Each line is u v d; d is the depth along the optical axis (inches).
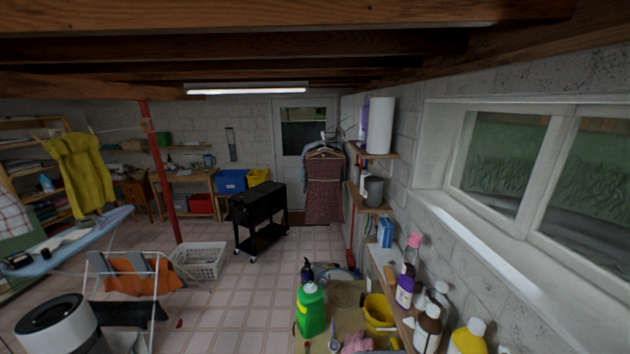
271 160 149.02
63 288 95.86
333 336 39.11
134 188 137.11
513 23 23.04
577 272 20.49
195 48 37.49
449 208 33.02
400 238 45.04
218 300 88.63
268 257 112.70
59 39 37.29
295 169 151.18
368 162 69.95
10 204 49.01
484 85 22.67
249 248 113.60
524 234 25.05
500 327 21.02
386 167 53.37
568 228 37.60
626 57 12.44
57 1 22.22
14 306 87.63
